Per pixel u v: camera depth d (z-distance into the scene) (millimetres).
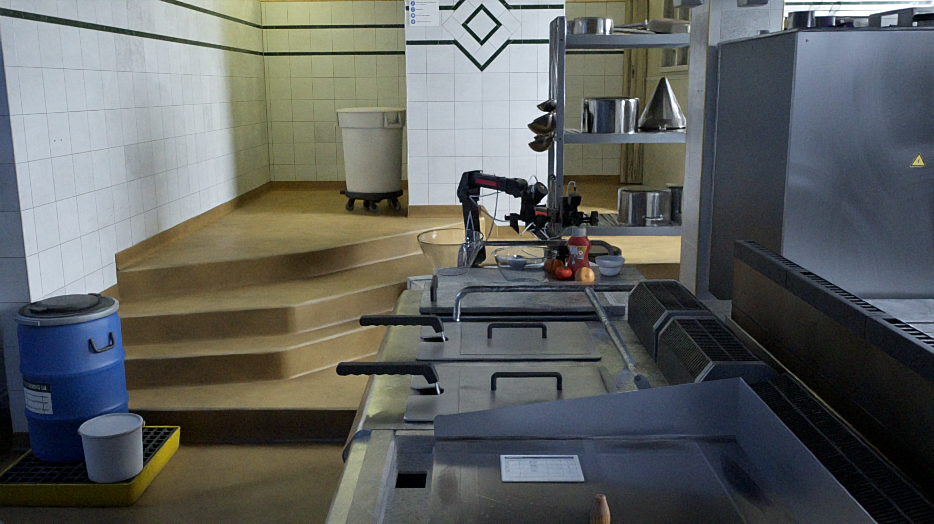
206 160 5942
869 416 1540
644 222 4647
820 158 2623
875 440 1519
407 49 5917
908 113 2592
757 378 1680
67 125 3896
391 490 1513
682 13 6529
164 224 5120
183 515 3133
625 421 1644
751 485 1457
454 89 5969
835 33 2548
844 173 2632
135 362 3976
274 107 7689
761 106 2877
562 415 1643
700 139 3530
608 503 1398
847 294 1712
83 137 4056
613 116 4535
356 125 6196
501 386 1902
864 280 2699
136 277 4470
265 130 7655
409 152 6061
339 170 7797
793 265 1988
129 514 3144
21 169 3495
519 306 2499
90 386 3324
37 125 3626
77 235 3988
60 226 3824
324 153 7767
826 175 2634
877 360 1510
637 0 7722
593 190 7652
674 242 5934
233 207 6589
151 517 3121
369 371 1863
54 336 3234
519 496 1425
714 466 1531
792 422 1453
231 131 6567
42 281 3660
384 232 5519
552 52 4832
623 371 2021
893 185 2637
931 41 2549
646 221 4644
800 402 1514
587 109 4609
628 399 1635
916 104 2587
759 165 2900
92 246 4146
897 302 2637
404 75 7617
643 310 2382
